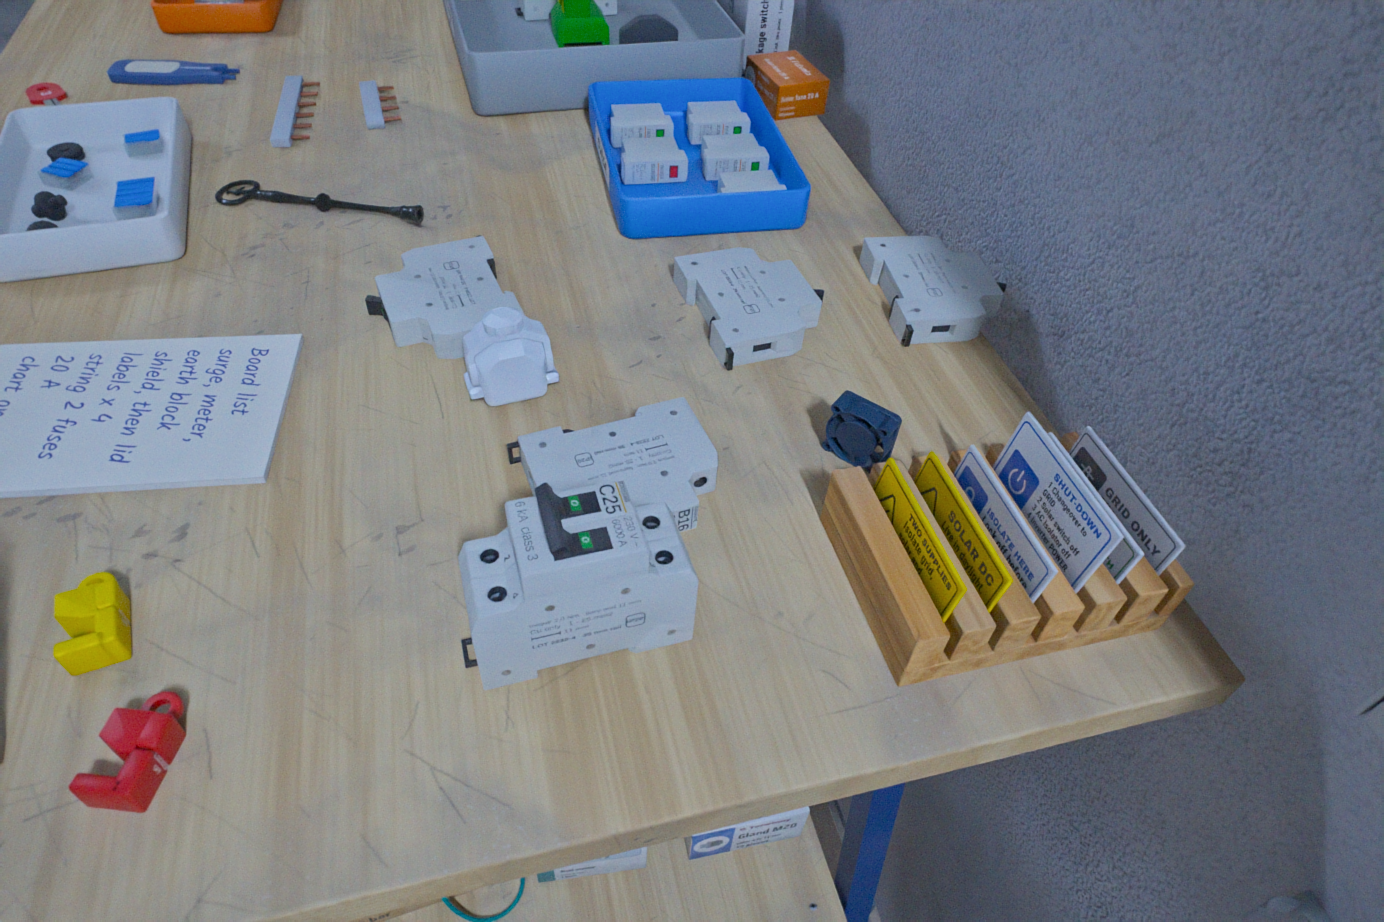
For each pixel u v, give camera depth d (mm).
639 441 412
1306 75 343
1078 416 506
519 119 666
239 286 503
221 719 324
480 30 770
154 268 510
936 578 342
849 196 617
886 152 683
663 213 550
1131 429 466
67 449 405
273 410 430
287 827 299
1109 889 544
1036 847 619
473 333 431
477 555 322
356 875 290
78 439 409
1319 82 339
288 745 319
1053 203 500
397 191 584
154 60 679
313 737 322
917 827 816
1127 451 471
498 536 328
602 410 451
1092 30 451
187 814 300
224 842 295
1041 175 507
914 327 496
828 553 396
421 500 402
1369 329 334
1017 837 642
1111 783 526
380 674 341
